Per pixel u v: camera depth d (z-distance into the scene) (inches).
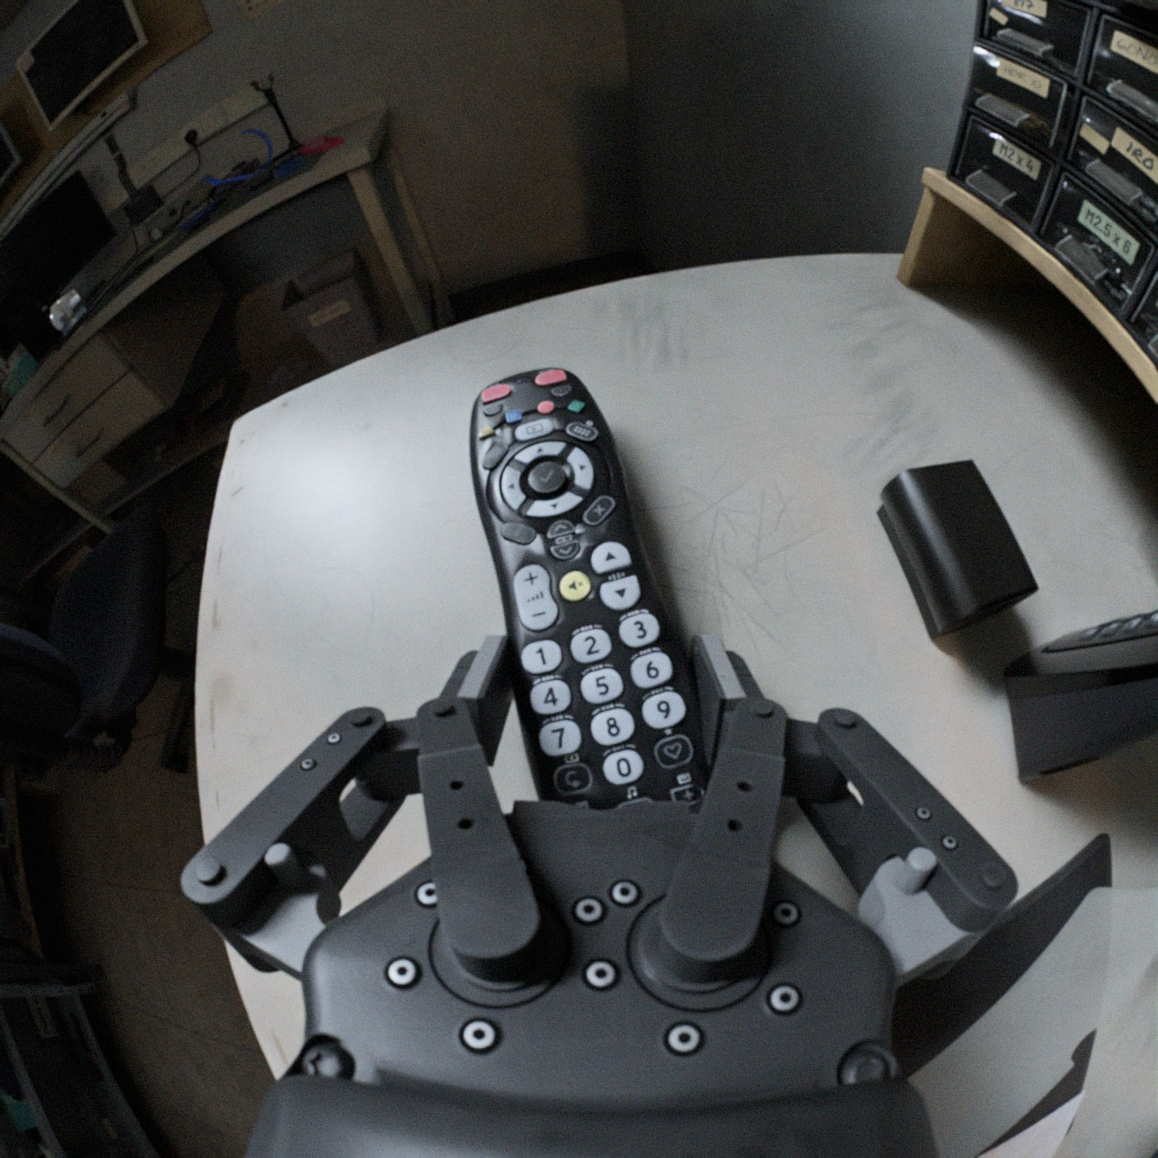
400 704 6.25
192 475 52.81
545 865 2.45
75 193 16.13
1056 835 4.10
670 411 7.97
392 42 24.31
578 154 43.15
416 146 37.01
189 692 33.24
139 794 33.78
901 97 11.71
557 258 56.28
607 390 8.35
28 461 24.10
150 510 26.62
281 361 47.50
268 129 27.74
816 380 8.04
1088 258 4.02
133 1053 16.65
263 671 6.67
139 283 19.12
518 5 23.82
